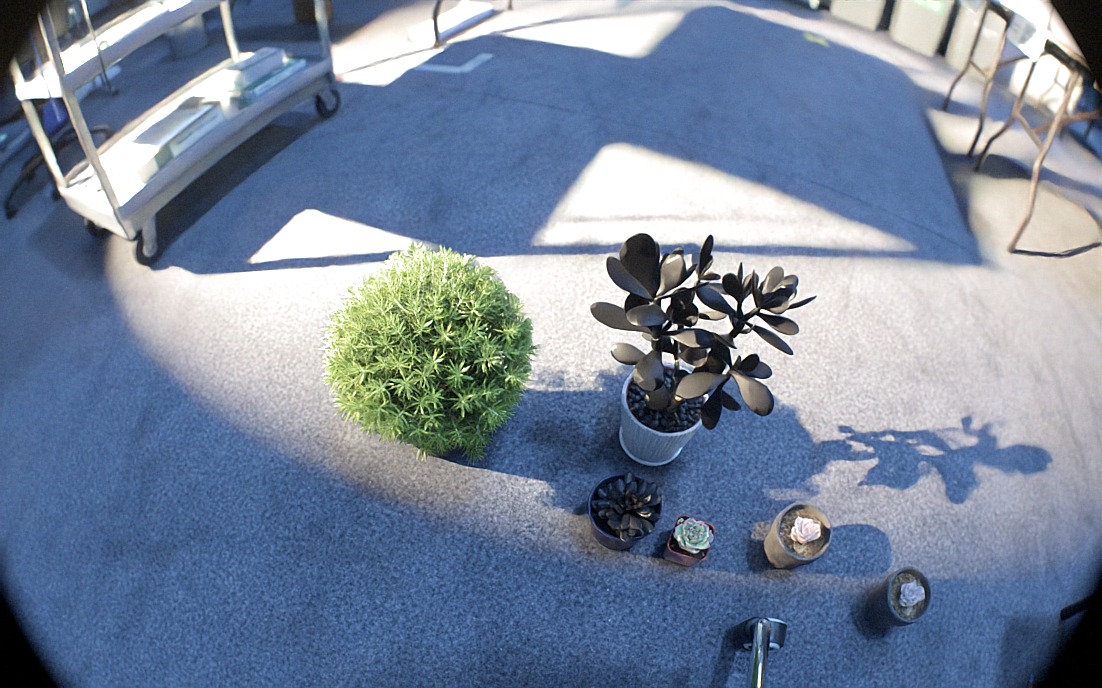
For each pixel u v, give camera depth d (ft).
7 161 5.569
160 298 3.274
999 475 2.467
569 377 2.946
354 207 3.902
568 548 2.332
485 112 4.902
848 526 2.358
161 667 1.714
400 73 5.629
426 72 5.619
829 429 2.739
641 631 2.075
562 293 3.348
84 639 1.676
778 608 2.110
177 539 2.180
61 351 2.910
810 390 2.911
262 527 2.294
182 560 2.112
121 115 5.771
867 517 2.382
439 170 4.219
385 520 2.381
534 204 3.928
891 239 3.911
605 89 5.328
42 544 1.957
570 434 2.720
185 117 3.469
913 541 2.264
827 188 4.324
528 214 3.849
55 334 3.015
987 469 2.504
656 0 8.244
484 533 2.368
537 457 2.632
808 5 9.516
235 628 1.937
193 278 3.406
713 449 2.670
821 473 2.564
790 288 1.709
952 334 3.234
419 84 5.388
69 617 1.728
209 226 3.803
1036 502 2.304
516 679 1.929
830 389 2.916
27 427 2.451
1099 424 2.642
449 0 7.908
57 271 3.504
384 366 1.940
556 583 2.222
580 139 4.579
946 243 3.965
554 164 4.293
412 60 5.905
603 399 2.860
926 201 4.399
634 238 1.794
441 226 3.748
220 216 3.885
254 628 1.955
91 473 2.333
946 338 3.206
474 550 2.312
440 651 1.994
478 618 2.104
